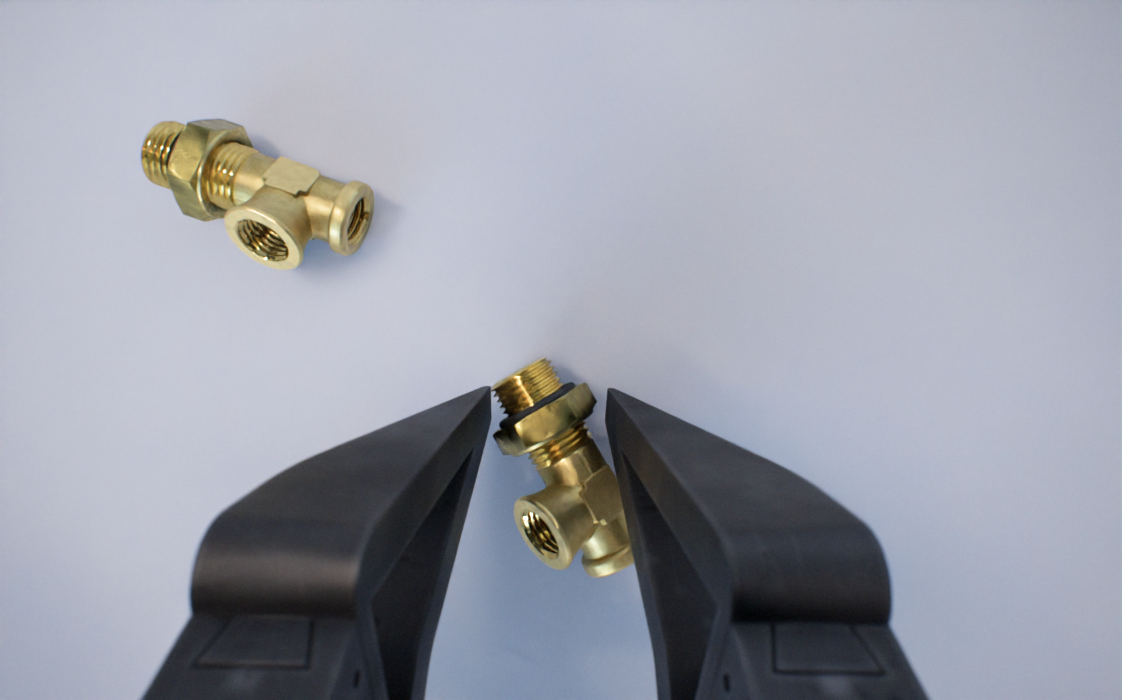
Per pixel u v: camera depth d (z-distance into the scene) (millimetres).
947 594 148
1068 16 163
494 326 152
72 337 150
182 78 157
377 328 152
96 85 156
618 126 158
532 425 128
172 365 150
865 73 161
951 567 149
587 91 159
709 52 160
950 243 157
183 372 150
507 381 132
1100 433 153
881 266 156
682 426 113
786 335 154
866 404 152
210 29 158
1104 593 149
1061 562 150
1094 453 152
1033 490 151
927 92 160
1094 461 152
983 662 147
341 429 149
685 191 157
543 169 157
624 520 133
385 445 99
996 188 158
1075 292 156
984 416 153
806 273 155
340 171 155
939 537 150
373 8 160
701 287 154
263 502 76
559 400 129
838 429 152
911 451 152
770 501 81
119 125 155
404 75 158
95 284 152
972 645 147
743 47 161
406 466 91
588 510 129
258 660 64
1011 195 158
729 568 69
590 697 145
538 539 136
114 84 156
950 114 160
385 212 155
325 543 70
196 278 152
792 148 158
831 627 70
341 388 150
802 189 157
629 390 152
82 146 155
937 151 159
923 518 150
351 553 69
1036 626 148
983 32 162
